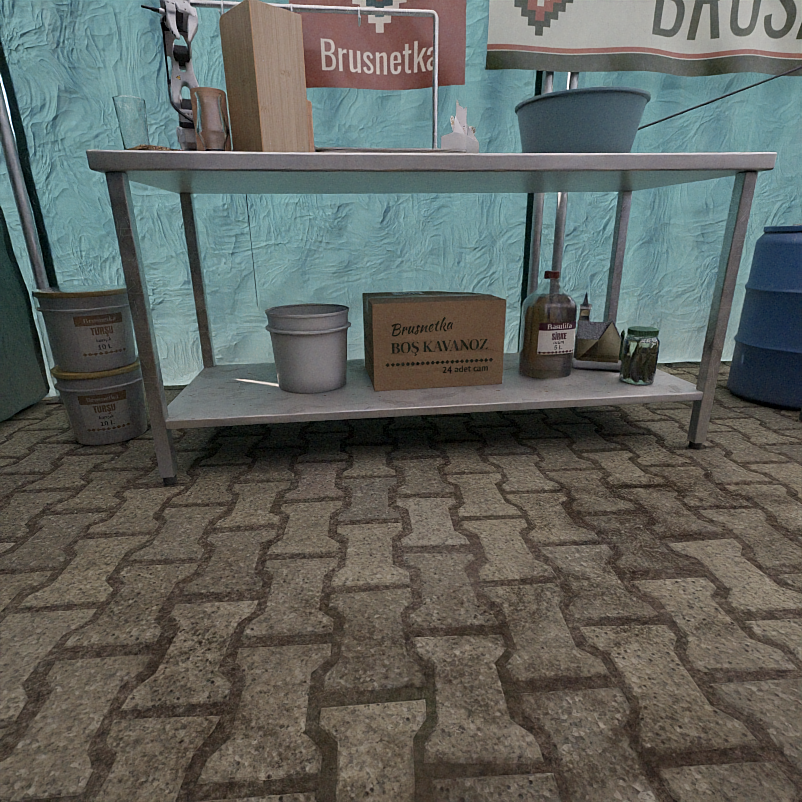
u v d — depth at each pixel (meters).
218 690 0.735
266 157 1.114
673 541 1.075
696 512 1.184
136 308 1.197
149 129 1.879
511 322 2.257
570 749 0.645
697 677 0.751
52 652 0.811
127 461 1.488
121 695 0.733
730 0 1.903
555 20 1.839
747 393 1.913
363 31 1.799
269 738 0.664
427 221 2.093
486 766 0.630
